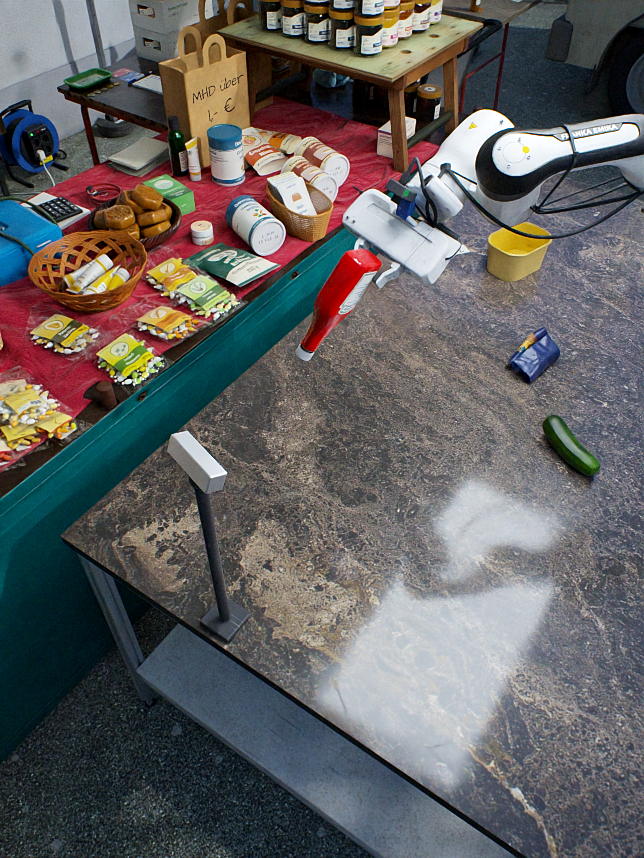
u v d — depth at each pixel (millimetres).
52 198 1984
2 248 1666
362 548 1260
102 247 1835
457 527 1294
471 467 1393
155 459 1397
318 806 1453
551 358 1579
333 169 2019
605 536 1284
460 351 1634
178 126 2004
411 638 1142
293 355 1617
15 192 3613
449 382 1561
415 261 1088
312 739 1544
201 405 1688
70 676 1715
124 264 1730
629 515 1317
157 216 1774
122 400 1450
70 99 2562
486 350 1638
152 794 1674
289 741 1541
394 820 1436
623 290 1807
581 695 1081
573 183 2191
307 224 1810
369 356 1618
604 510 1324
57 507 1407
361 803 1457
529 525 1299
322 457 1406
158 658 1667
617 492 1354
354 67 1906
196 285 1666
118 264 1783
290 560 1241
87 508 1489
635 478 1379
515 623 1163
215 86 2022
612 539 1280
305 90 2543
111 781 1693
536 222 2030
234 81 2066
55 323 1571
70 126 4040
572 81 4715
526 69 4851
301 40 2044
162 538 1269
